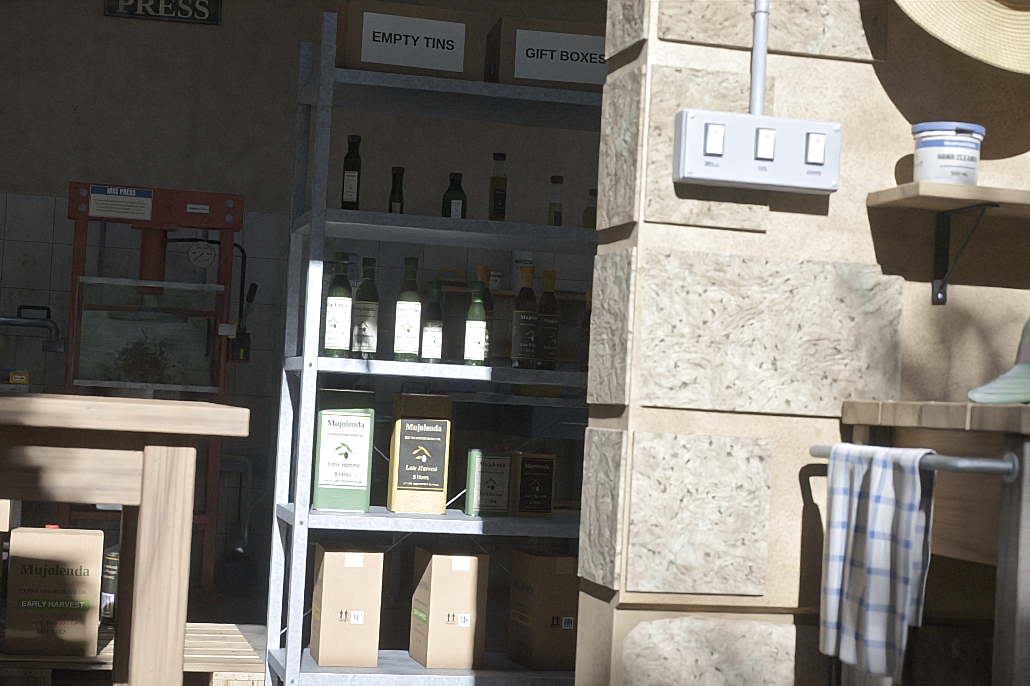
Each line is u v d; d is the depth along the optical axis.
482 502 5.076
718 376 2.649
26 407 2.674
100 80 8.052
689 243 2.651
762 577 2.660
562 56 5.040
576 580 5.062
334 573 4.906
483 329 4.995
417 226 4.858
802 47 2.689
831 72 2.710
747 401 2.659
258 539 8.172
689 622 2.649
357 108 5.249
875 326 2.707
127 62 8.081
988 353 2.760
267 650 5.166
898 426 2.513
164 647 2.751
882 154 2.727
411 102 5.090
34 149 7.982
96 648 4.734
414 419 5.040
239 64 8.196
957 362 2.748
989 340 2.760
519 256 8.336
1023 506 2.215
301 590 4.766
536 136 8.507
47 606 4.707
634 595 2.621
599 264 2.793
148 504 2.750
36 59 7.990
